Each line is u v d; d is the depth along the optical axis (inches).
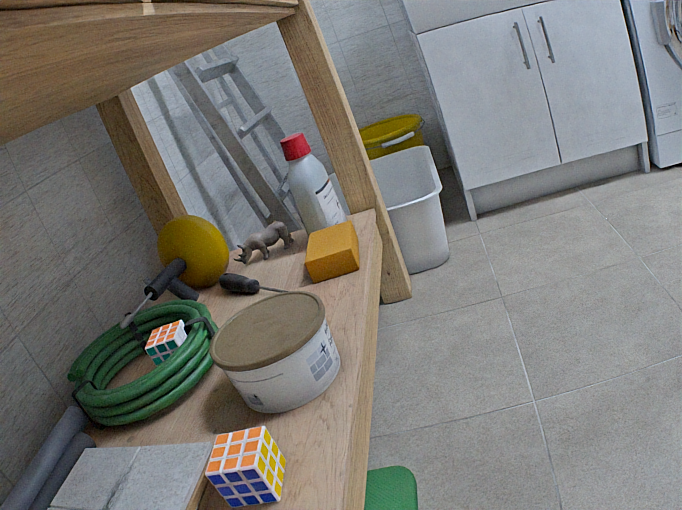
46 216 34.76
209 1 19.16
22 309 30.32
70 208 37.74
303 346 22.41
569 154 50.97
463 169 53.35
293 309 24.94
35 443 27.91
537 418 29.02
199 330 28.52
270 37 70.20
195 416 25.41
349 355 25.63
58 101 23.16
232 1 21.77
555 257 43.96
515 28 44.48
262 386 22.54
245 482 17.90
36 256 32.85
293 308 25.03
